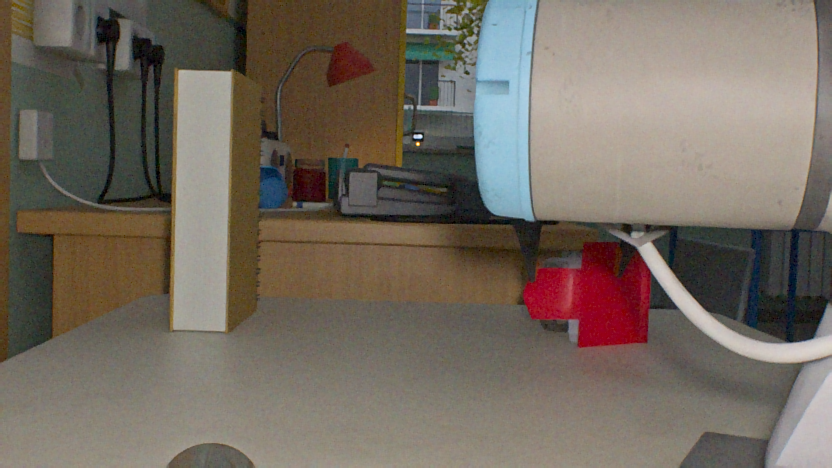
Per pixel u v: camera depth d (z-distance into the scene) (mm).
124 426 508
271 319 899
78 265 1190
